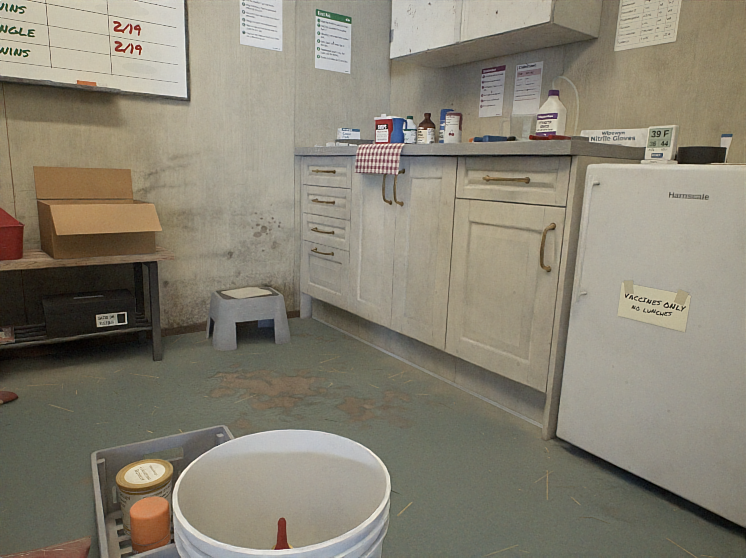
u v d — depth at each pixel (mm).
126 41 2176
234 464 863
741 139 1657
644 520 1284
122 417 1702
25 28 1973
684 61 1768
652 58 1849
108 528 1168
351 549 655
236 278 2666
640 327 1354
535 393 1748
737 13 1635
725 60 1672
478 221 1796
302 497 917
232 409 1787
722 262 1189
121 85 2194
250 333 2609
